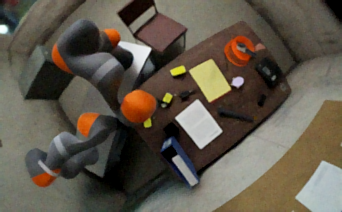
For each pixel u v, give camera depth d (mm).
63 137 526
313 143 370
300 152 423
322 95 454
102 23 1410
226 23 1286
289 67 1305
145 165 1884
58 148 509
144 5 783
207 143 986
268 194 437
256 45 758
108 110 1137
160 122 1003
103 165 1270
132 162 1890
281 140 640
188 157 1039
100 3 1283
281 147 600
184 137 1014
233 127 962
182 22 1359
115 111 524
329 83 395
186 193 999
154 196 1346
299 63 1125
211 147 1014
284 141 611
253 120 895
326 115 345
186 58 871
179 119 962
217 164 1034
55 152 503
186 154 1039
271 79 772
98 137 586
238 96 902
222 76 872
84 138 1221
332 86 354
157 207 1104
